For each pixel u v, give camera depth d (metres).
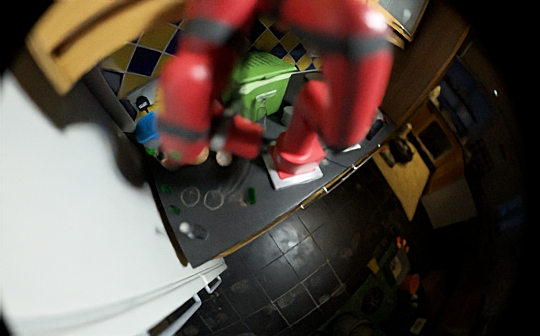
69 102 0.147
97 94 0.286
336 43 0.069
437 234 1.319
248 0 0.070
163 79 0.116
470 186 0.605
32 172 0.061
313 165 0.453
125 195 0.337
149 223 0.405
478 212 0.508
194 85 0.124
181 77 0.114
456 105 0.797
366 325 0.781
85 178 0.192
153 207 0.493
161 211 0.550
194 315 1.079
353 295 1.143
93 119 0.258
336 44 0.070
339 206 1.432
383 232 1.348
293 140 0.374
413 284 0.996
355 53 0.067
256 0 0.072
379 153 1.679
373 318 1.037
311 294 1.167
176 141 0.187
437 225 1.261
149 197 0.498
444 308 0.774
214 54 0.122
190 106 0.141
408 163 1.680
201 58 0.117
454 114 0.956
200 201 0.469
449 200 0.987
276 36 0.462
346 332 0.790
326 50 0.081
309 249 1.299
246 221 0.454
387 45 0.056
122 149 0.415
